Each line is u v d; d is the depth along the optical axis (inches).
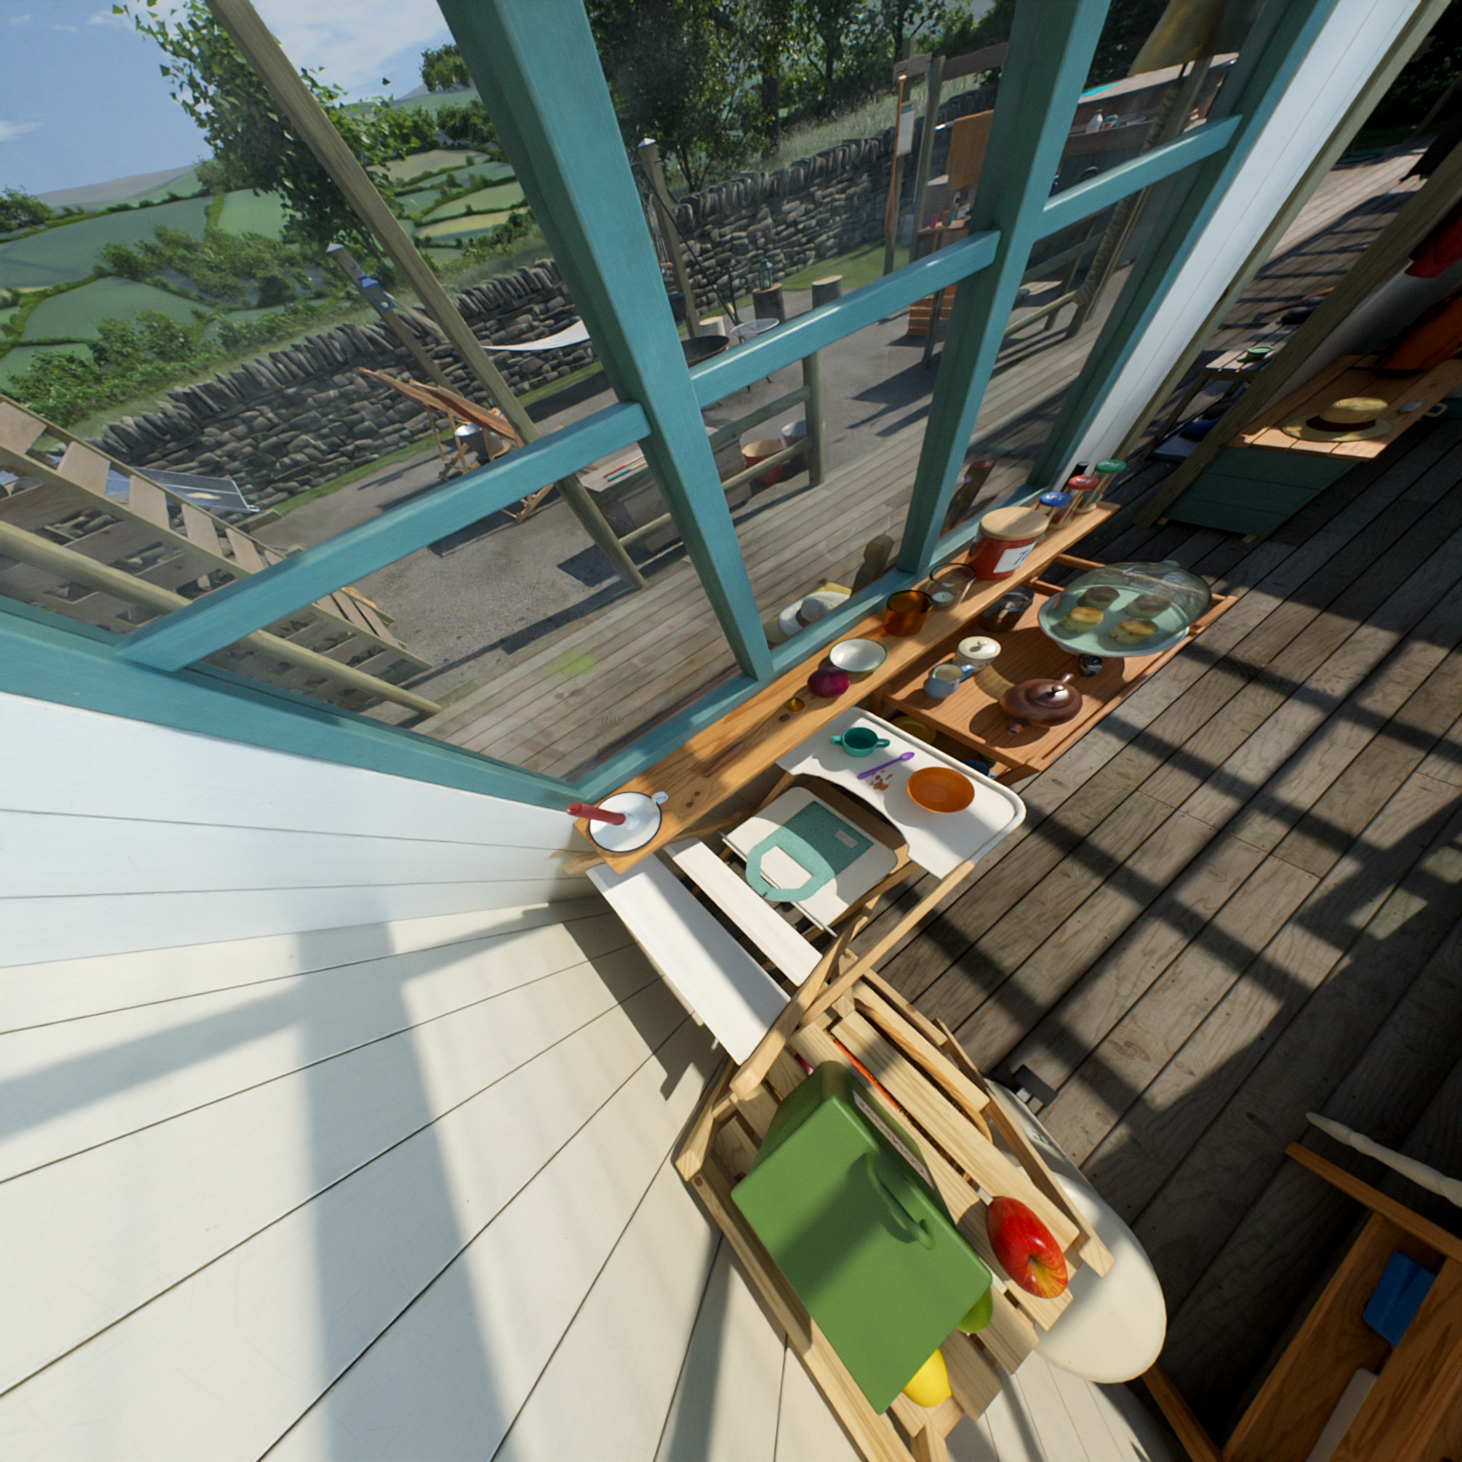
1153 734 58.36
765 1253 18.79
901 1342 14.18
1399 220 43.36
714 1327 16.04
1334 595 65.03
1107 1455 24.31
